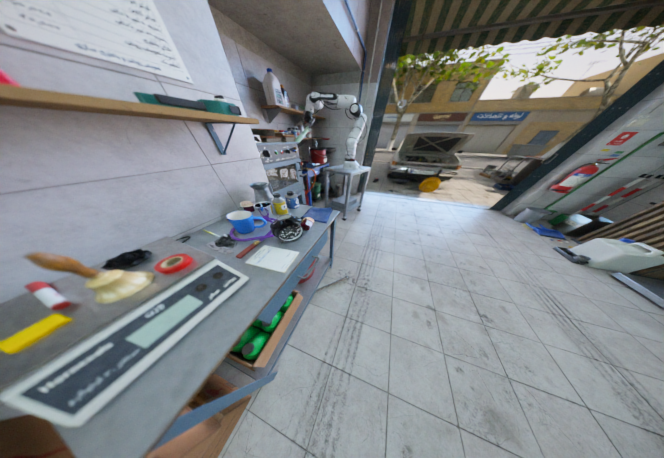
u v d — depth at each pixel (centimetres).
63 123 30.8
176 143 47.6
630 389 70.8
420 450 55.7
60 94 22.5
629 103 139.9
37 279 33.6
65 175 32.8
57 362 21.2
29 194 30.0
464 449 56.1
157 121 42.4
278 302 43.2
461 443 57.2
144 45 36.3
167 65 40.5
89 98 24.6
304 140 199.7
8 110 26.2
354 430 59.2
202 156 55.2
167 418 20.9
